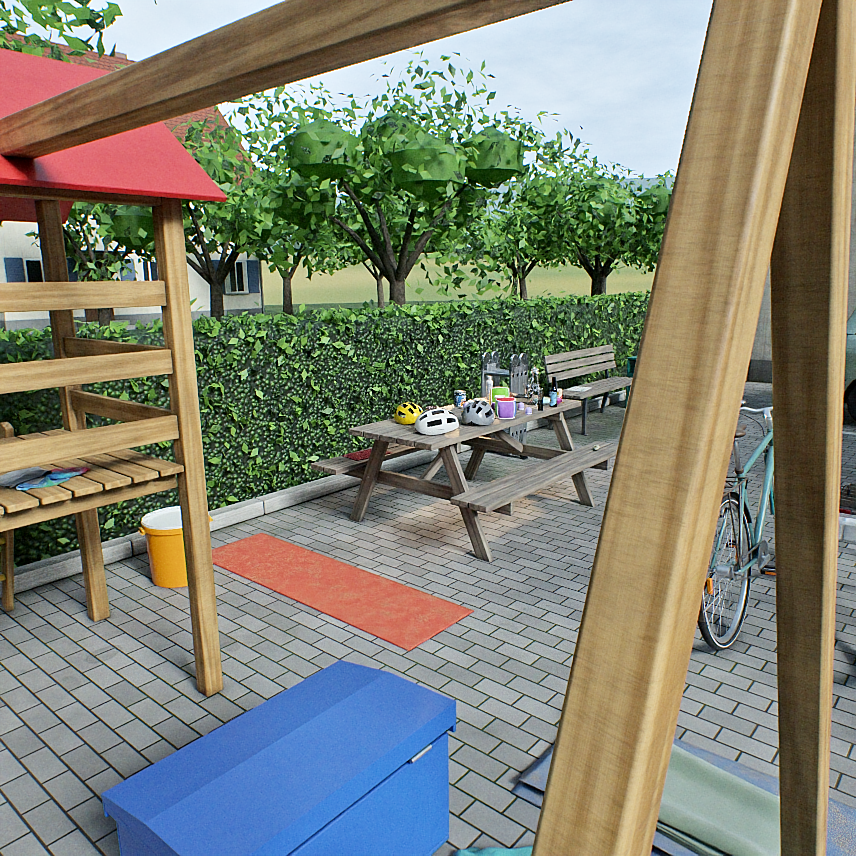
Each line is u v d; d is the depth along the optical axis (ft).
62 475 8.130
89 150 7.456
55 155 7.074
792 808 4.882
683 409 1.987
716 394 1.952
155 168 7.855
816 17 2.199
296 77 4.166
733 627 10.747
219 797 5.409
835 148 2.672
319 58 3.812
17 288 7.101
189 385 8.614
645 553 1.972
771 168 2.051
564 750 2.002
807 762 4.546
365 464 15.940
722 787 7.395
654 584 1.939
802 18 2.089
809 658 4.075
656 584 1.936
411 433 14.243
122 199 7.692
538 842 1.996
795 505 3.595
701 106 2.140
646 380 2.072
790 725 4.461
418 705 6.508
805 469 3.454
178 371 8.479
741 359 2.072
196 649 9.398
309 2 3.699
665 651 1.903
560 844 1.956
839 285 2.985
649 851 2.020
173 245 8.215
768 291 35.147
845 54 2.541
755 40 2.075
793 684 4.259
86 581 11.487
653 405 2.044
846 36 2.518
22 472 8.120
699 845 6.679
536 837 2.006
